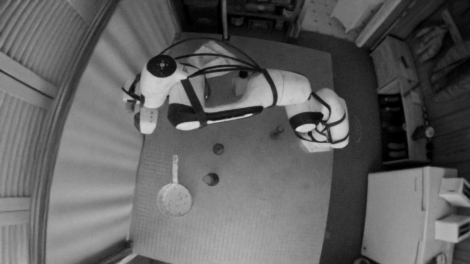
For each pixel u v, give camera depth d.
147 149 1.161
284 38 2.100
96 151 0.727
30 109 0.485
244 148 1.161
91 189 0.706
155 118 0.581
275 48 1.310
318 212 1.079
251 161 1.145
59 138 0.471
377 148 1.946
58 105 0.459
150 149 1.161
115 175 0.893
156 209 1.087
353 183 1.869
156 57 0.412
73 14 0.573
